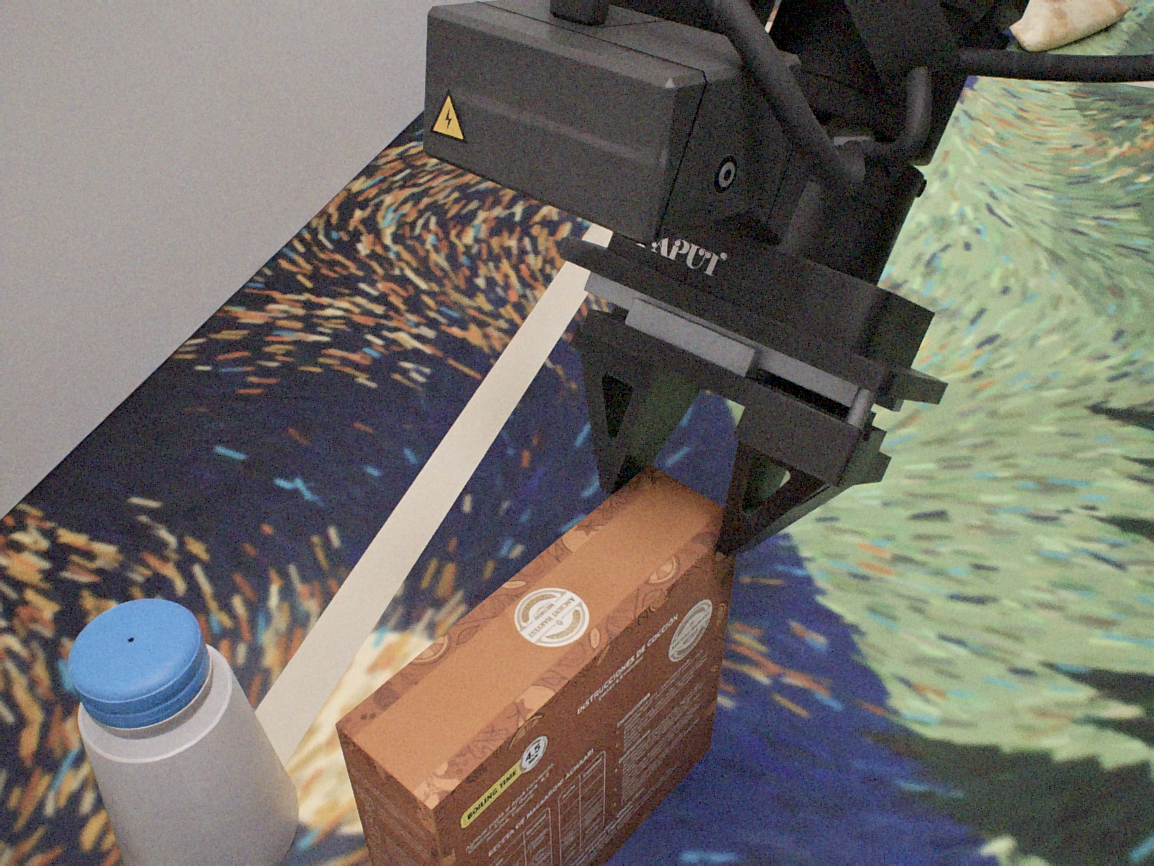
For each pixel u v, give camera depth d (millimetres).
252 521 519
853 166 251
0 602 484
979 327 629
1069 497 530
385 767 280
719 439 560
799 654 463
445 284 661
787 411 294
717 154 220
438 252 687
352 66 718
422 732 288
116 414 575
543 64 218
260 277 667
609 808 371
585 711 318
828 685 451
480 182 750
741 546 327
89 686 322
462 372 600
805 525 517
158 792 343
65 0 484
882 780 420
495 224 710
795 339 293
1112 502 527
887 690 449
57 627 474
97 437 562
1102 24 914
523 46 220
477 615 316
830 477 289
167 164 572
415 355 611
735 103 218
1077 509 524
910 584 490
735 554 336
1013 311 640
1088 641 467
